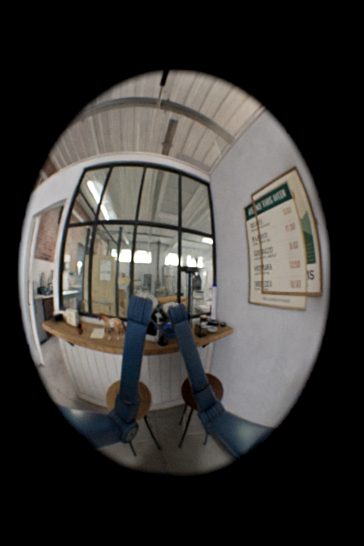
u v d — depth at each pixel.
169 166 0.960
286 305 0.325
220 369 0.853
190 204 3.746
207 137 1.222
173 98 0.533
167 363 0.860
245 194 0.638
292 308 0.278
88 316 0.670
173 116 0.888
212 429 0.126
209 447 0.274
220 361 0.881
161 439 0.408
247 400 0.411
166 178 2.493
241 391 0.511
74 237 2.554
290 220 0.277
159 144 1.462
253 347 0.540
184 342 0.371
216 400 0.256
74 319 0.492
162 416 0.693
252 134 0.331
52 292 1.218
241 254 0.754
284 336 0.305
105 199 3.186
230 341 0.800
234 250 0.837
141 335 0.278
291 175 0.170
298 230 0.229
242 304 0.722
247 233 0.662
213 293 0.996
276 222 0.389
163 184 2.679
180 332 0.389
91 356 0.617
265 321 0.482
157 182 2.087
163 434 0.469
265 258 0.507
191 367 0.326
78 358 0.550
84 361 0.575
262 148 0.312
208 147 1.461
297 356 0.162
